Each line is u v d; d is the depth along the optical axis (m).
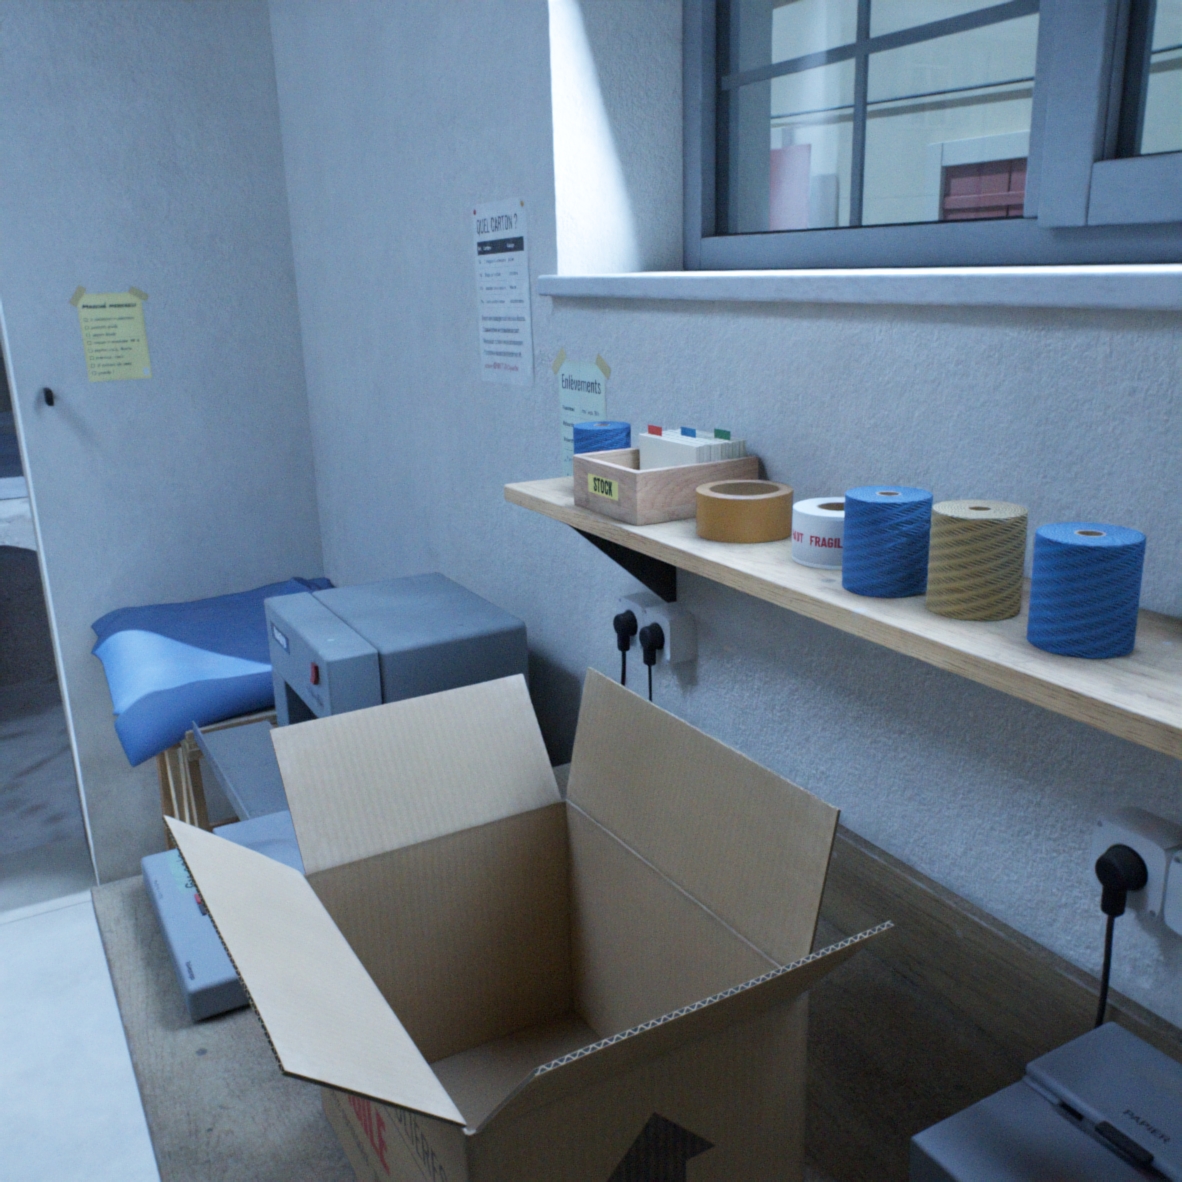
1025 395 1.006
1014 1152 0.805
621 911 1.042
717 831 0.902
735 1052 0.788
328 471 3.009
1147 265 1.034
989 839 1.129
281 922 0.830
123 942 1.319
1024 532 0.907
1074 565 0.810
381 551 2.716
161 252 2.816
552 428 1.824
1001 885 1.125
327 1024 0.703
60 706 4.528
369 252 2.453
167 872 1.383
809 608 1.002
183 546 3.006
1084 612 0.815
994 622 0.910
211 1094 1.072
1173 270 0.845
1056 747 1.038
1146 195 1.093
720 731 1.530
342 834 1.009
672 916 0.961
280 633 1.892
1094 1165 0.792
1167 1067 0.863
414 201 2.182
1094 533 0.841
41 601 6.005
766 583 1.051
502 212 1.856
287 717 1.954
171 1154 1.001
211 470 2.996
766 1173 0.835
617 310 1.590
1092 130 1.133
